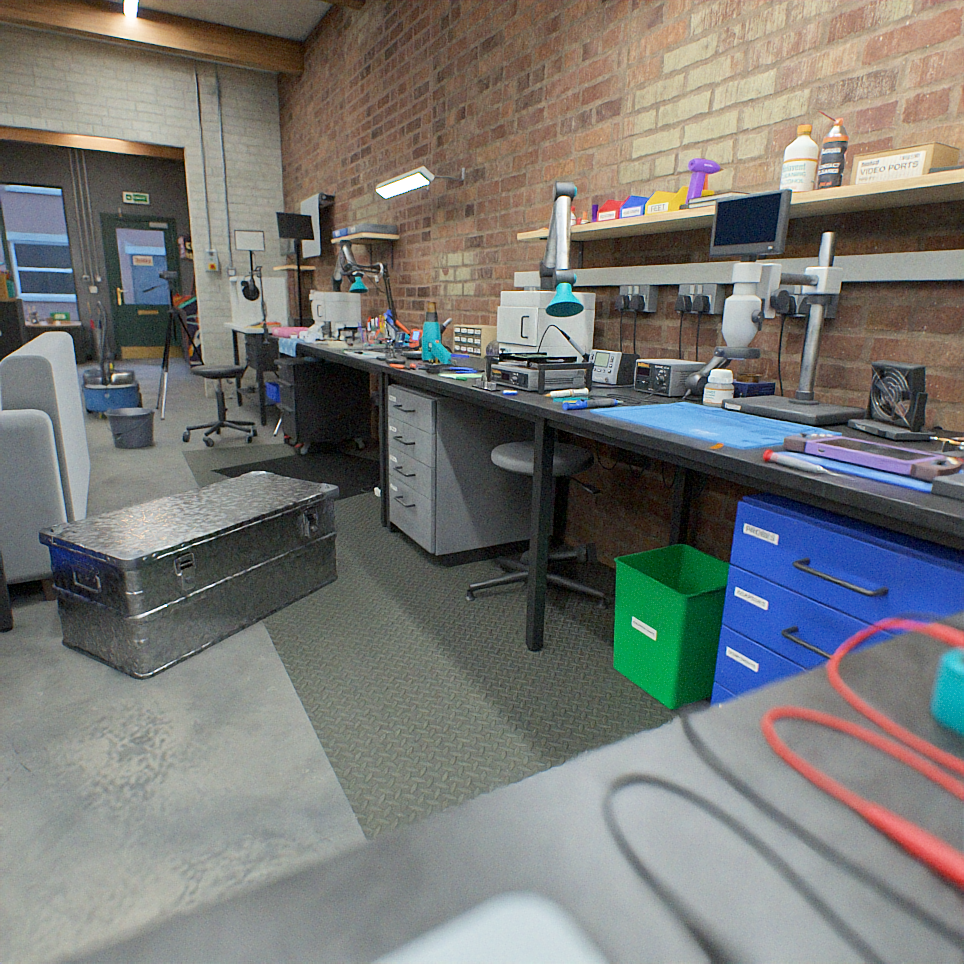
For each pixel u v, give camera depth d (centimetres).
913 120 144.9
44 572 207.8
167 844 121.6
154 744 148.5
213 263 612.4
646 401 175.1
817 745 38.5
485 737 153.5
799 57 166.3
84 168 928.1
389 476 276.3
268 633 198.6
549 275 231.6
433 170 350.7
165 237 998.9
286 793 134.8
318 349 333.7
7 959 100.0
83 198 937.9
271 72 600.3
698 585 184.5
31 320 905.4
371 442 467.9
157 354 1032.6
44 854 118.8
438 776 140.6
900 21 145.0
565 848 30.7
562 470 201.7
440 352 261.8
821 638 107.0
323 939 26.1
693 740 38.6
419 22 346.0
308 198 521.8
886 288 153.8
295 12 472.9
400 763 144.2
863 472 102.0
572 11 239.7
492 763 144.9
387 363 264.1
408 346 336.1
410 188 325.8
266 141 616.2
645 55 211.1
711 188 194.0
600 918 27.3
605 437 152.5
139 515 195.7
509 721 159.6
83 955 25.2
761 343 185.0
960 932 26.7
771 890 28.8
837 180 148.4
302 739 151.4
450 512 245.3
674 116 203.3
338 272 426.3
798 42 165.9
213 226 612.3
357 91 434.7
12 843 121.0
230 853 119.9
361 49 420.5
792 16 166.5
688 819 32.7
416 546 271.9
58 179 918.8
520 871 29.4
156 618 172.5
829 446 109.2
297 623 205.1
